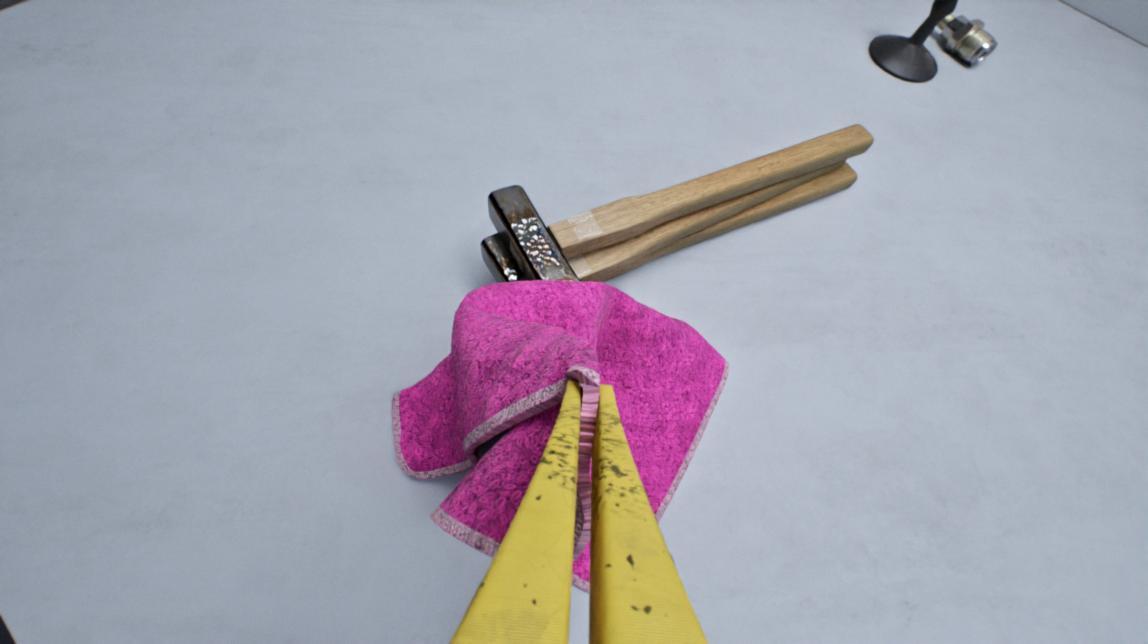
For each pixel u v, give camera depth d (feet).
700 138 1.383
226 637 0.738
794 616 0.842
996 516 0.966
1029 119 1.626
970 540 0.938
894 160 1.438
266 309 0.995
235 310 0.986
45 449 0.827
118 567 0.762
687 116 1.421
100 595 0.742
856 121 1.504
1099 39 1.964
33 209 1.039
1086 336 1.212
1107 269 1.333
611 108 1.399
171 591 0.756
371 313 1.017
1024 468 1.022
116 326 0.942
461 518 0.412
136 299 0.972
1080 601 0.906
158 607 0.744
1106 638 0.880
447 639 0.771
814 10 1.784
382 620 0.772
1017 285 1.264
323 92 1.300
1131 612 0.907
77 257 0.999
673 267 1.161
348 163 1.196
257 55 1.339
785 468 0.964
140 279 0.993
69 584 0.743
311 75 1.325
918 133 1.513
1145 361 1.197
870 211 1.326
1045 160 1.530
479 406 0.501
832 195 1.338
